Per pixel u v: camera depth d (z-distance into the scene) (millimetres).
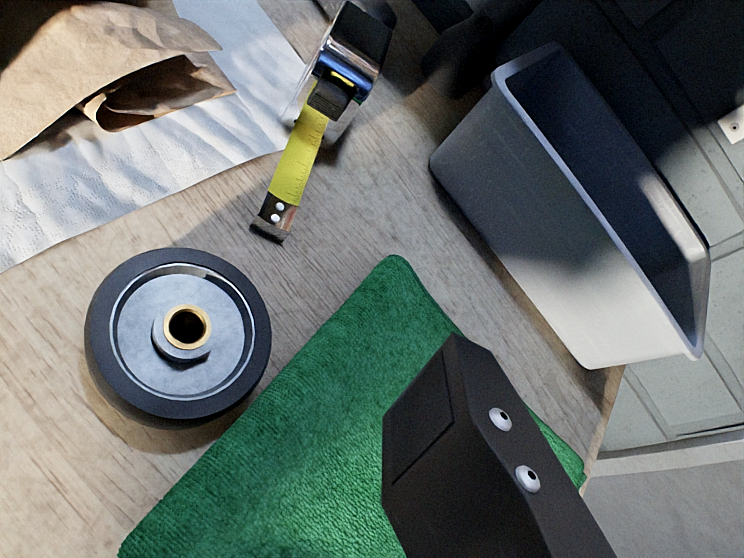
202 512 159
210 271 195
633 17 343
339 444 206
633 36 353
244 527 168
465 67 370
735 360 435
